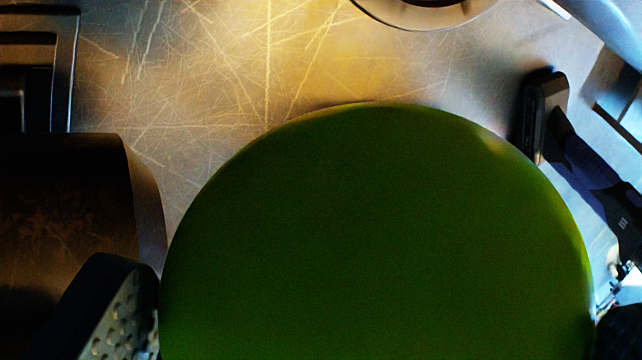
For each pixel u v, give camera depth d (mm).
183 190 300
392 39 293
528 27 343
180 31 227
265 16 243
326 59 282
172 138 269
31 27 177
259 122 292
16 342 115
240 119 283
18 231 128
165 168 282
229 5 229
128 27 211
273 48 260
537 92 377
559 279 72
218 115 274
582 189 371
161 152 272
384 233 74
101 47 211
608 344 70
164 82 242
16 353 111
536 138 401
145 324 81
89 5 193
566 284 72
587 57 416
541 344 66
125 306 73
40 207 136
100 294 69
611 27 216
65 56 196
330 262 72
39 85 187
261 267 74
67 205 142
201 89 257
